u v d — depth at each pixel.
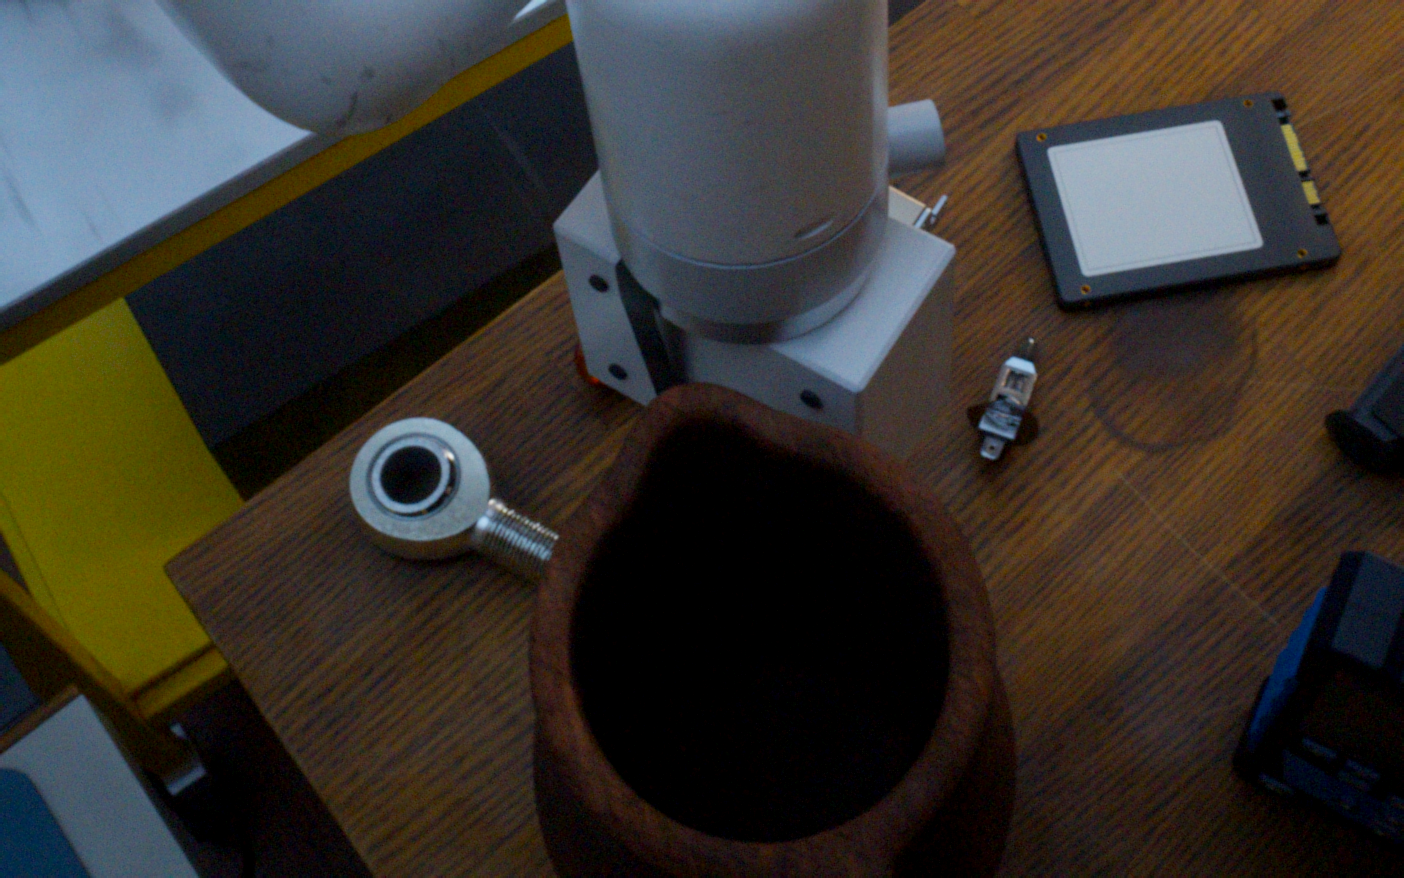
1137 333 0.686
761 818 0.594
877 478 0.476
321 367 1.147
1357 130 0.728
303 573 0.651
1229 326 0.686
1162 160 0.715
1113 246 0.697
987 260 0.704
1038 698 0.620
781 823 0.593
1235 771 0.606
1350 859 0.591
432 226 1.196
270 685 0.631
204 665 1.173
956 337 0.688
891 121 0.526
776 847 0.438
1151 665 0.624
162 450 1.230
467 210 1.201
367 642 0.637
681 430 0.488
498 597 0.644
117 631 1.169
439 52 0.455
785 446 0.481
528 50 0.898
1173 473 0.658
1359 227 0.706
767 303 0.509
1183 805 0.601
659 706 0.605
